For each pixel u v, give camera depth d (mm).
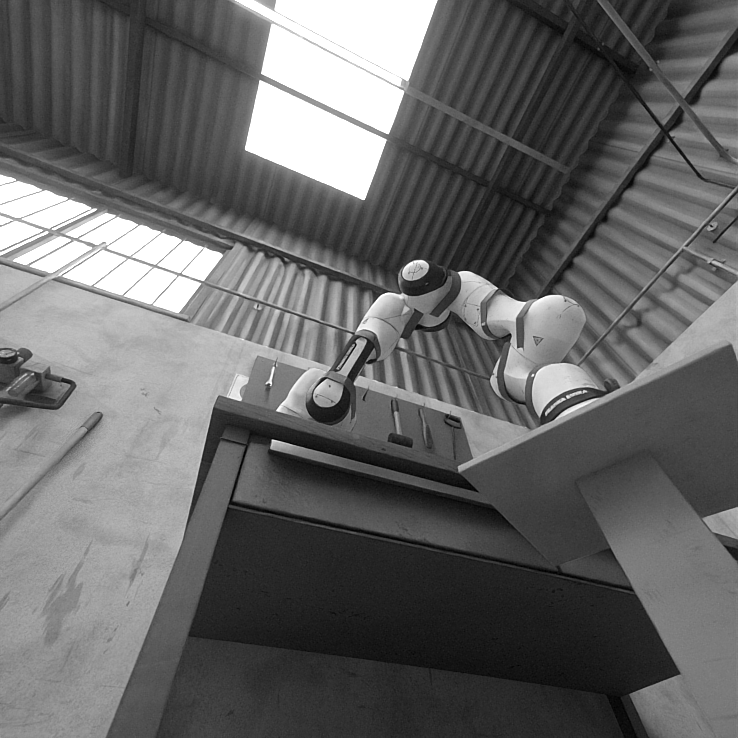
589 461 540
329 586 756
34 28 2657
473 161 3201
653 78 2734
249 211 3284
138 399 1437
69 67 2780
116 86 2825
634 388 464
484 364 2859
